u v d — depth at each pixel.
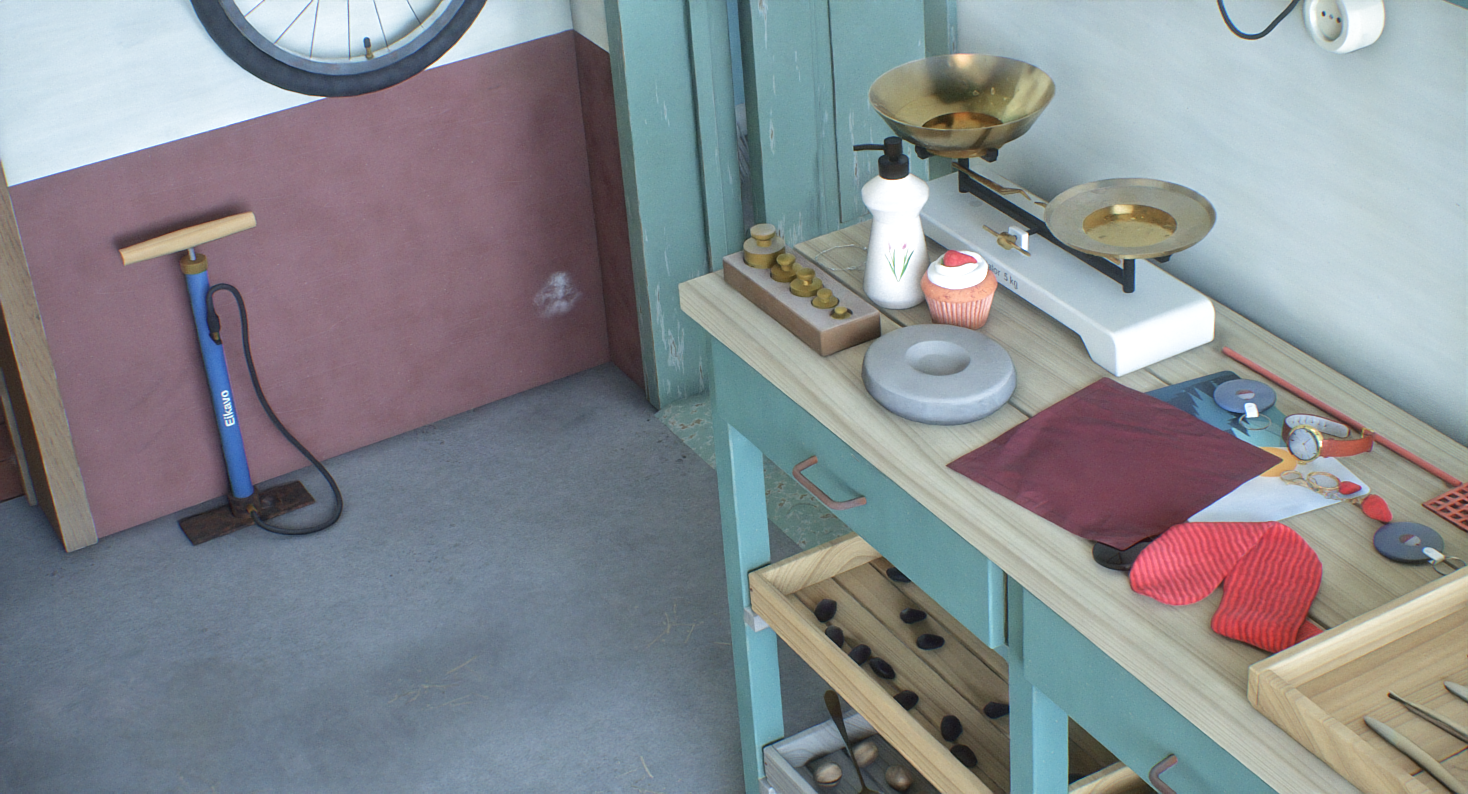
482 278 3.729
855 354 2.287
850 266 2.446
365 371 3.690
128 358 3.471
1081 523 2.003
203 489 3.629
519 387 3.854
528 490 3.599
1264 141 2.214
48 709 3.209
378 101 3.505
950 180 2.502
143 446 3.545
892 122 2.367
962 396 2.144
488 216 3.687
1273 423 2.118
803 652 2.517
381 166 3.553
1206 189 2.317
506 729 3.097
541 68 3.624
